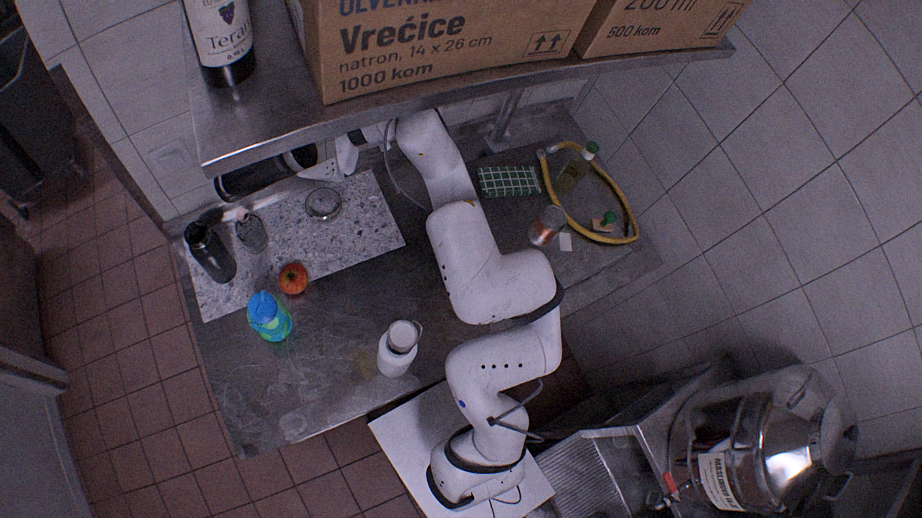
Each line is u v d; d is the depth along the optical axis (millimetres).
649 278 1402
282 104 479
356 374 976
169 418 1536
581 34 595
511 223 1113
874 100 564
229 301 965
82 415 1405
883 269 654
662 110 1105
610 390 1766
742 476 731
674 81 1027
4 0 1705
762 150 869
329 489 1600
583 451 1293
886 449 679
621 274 1225
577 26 545
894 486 643
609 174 1353
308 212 1058
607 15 536
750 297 1040
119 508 1305
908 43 438
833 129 680
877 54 516
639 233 1294
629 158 1294
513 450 658
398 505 1636
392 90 518
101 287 1644
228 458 1547
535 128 1356
